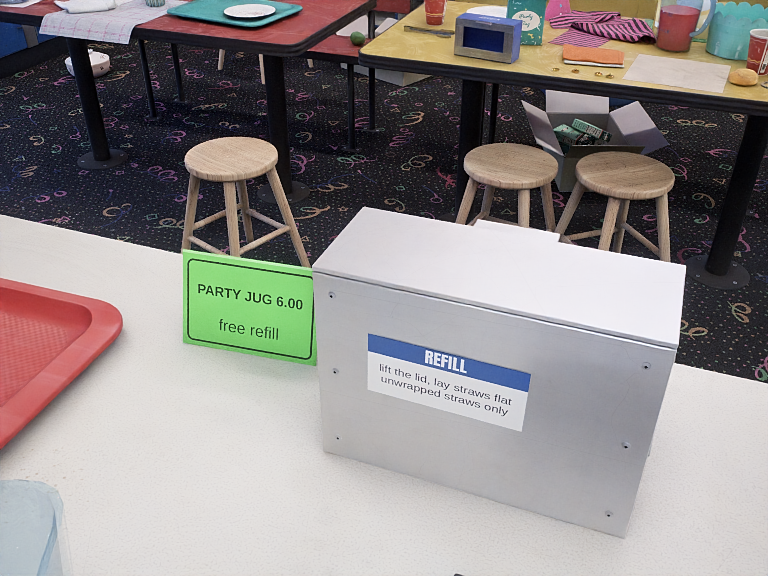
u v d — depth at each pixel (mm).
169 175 3292
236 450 586
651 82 2086
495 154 2400
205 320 685
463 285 472
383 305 486
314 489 554
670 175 2269
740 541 516
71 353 653
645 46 2372
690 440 595
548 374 467
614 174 2280
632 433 468
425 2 2537
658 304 455
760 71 2133
